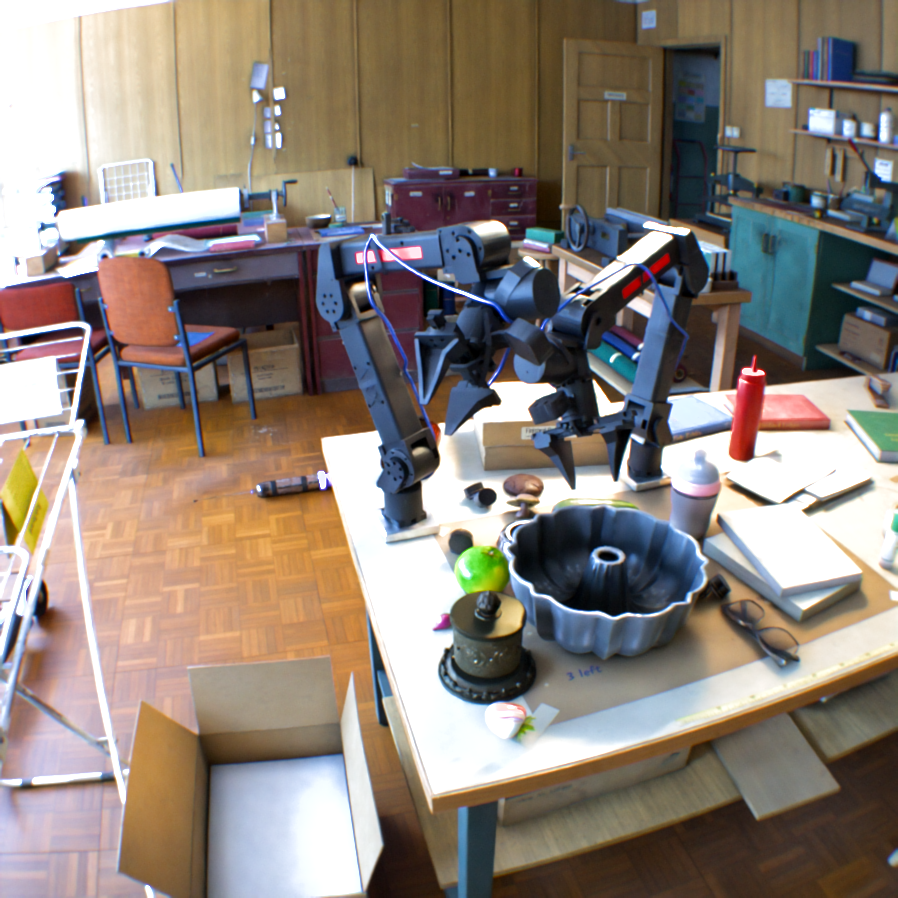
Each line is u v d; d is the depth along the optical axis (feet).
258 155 19.412
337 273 3.407
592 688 2.805
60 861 4.357
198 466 10.037
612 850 4.638
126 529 8.545
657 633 2.813
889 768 4.965
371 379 3.569
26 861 4.299
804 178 14.875
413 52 19.186
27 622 3.058
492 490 4.067
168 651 6.594
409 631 3.155
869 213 11.116
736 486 4.234
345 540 8.359
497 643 2.693
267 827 4.244
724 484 4.260
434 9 18.743
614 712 2.682
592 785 4.214
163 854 3.521
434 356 2.837
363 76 19.164
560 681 2.850
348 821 4.317
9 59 16.125
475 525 3.920
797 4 13.407
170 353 9.881
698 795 4.233
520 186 20.267
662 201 21.363
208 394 12.086
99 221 10.680
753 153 16.457
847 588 3.195
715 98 21.896
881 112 12.072
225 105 18.541
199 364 9.899
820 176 14.342
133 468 10.002
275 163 19.640
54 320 9.739
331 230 11.764
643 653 2.976
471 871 2.923
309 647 6.712
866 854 4.269
